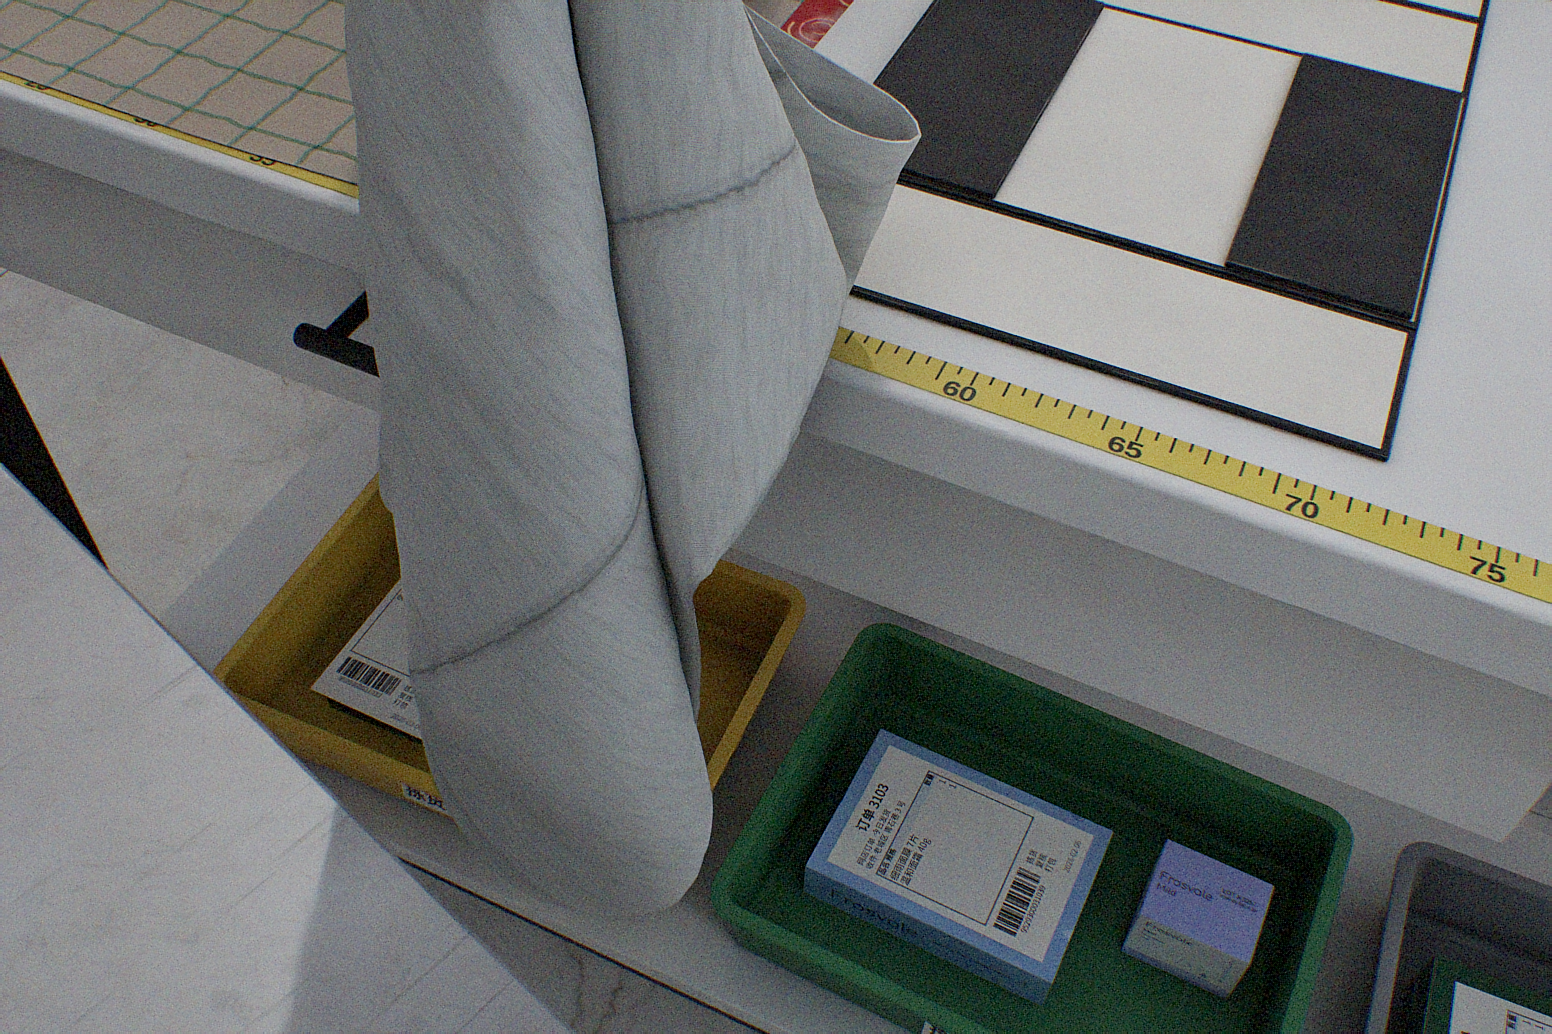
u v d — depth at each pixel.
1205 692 0.513
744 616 1.091
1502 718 0.459
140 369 1.644
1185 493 0.399
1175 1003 0.929
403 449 0.409
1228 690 0.507
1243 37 0.549
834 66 0.391
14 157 0.609
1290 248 0.460
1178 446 0.409
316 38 0.535
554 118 0.311
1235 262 0.455
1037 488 0.421
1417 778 0.496
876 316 0.443
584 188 0.328
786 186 0.351
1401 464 0.408
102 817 0.436
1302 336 0.438
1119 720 0.992
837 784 1.029
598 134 0.333
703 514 0.383
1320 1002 0.936
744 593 1.074
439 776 0.544
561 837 0.502
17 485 0.523
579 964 1.198
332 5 0.550
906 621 1.130
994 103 0.509
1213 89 0.523
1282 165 0.489
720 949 0.950
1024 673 1.100
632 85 0.319
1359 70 0.530
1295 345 0.435
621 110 0.323
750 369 0.368
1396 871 0.922
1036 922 0.922
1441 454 0.411
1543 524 0.394
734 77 0.324
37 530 0.509
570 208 0.326
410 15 0.303
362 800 1.014
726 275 0.350
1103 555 0.487
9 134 0.526
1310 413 0.416
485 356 0.355
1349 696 0.483
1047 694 1.004
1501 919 0.940
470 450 0.383
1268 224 0.468
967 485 0.433
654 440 0.381
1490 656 0.390
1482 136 0.516
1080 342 0.433
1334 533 0.390
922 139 0.493
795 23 0.551
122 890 0.421
